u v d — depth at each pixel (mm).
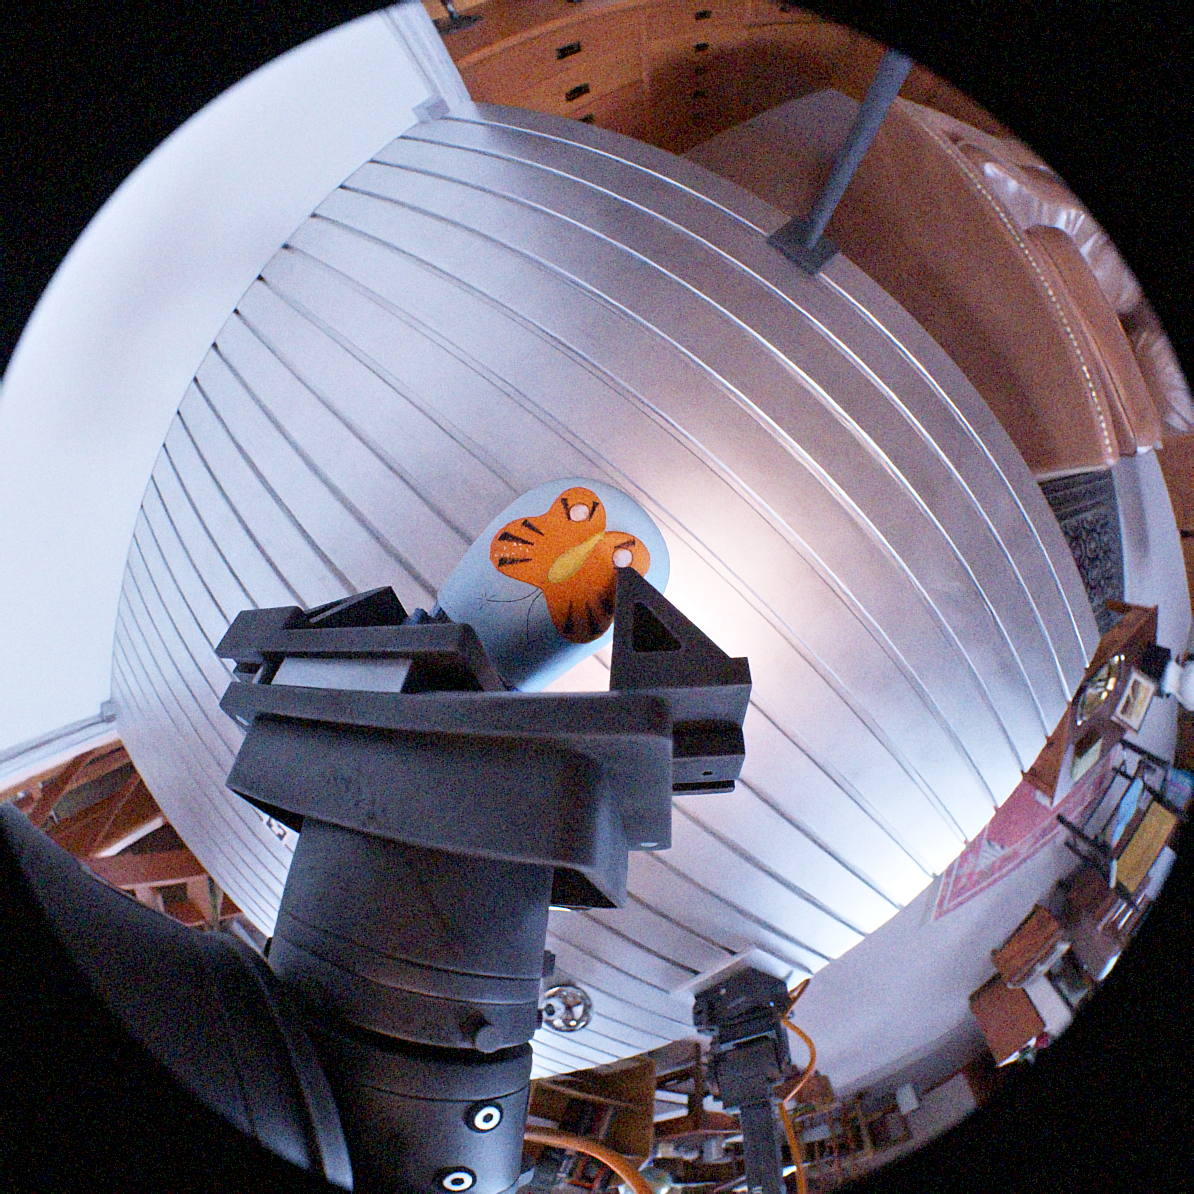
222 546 405
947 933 1120
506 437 355
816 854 373
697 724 104
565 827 55
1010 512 304
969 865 1067
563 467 353
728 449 337
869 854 367
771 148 822
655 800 78
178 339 311
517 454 356
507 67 302
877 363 307
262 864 479
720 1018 338
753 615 352
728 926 395
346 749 68
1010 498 302
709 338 325
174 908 667
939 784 349
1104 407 237
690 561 352
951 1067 1348
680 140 796
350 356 359
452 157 312
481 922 56
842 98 662
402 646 80
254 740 71
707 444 338
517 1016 50
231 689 78
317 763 66
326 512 382
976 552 317
